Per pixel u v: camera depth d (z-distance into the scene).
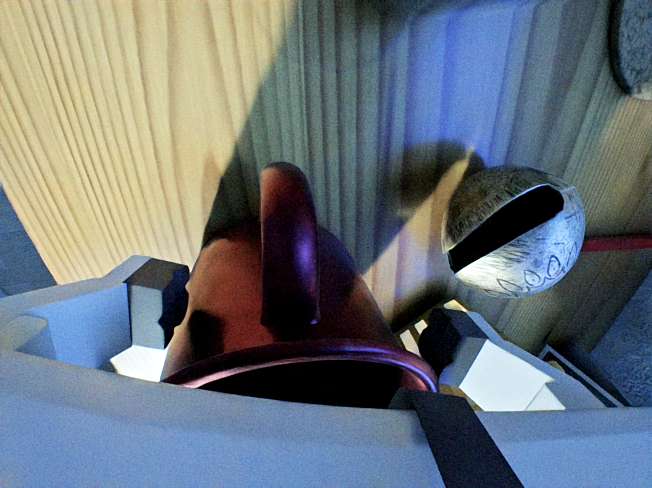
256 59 0.089
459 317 0.080
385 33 0.093
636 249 0.212
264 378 0.134
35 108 0.079
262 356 0.051
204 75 0.088
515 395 0.064
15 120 0.079
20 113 0.078
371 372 0.115
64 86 0.078
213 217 0.116
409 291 0.166
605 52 0.112
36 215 0.097
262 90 0.095
